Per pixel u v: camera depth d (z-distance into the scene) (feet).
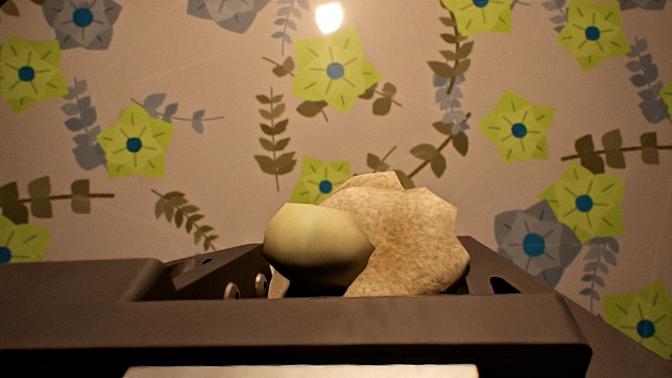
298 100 1.074
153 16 1.074
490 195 1.077
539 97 1.098
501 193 1.078
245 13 1.084
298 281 0.262
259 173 1.059
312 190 1.061
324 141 1.070
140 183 1.046
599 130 1.098
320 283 0.266
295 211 0.264
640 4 1.124
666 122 1.106
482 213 1.073
